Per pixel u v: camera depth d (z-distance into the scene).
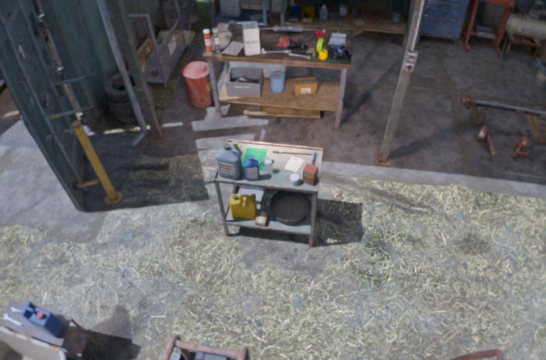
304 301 3.308
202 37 5.983
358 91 5.025
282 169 3.165
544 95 4.946
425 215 3.807
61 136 3.793
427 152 4.319
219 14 6.048
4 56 2.627
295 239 3.689
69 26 3.982
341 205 3.917
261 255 3.590
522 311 3.134
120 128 4.756
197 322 3.227
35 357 2.903
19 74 2.999
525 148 4.275
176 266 3.557
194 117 4.824
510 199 3.884
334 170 4.204
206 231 3.781
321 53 3.922
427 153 4.310
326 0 5.968
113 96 4.513
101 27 4.659
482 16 5.612
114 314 3.289
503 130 4.508
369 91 5.017
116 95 4.492
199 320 3.235
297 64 4.011
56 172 3.526
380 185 4.059
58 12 3.750
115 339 3.153
